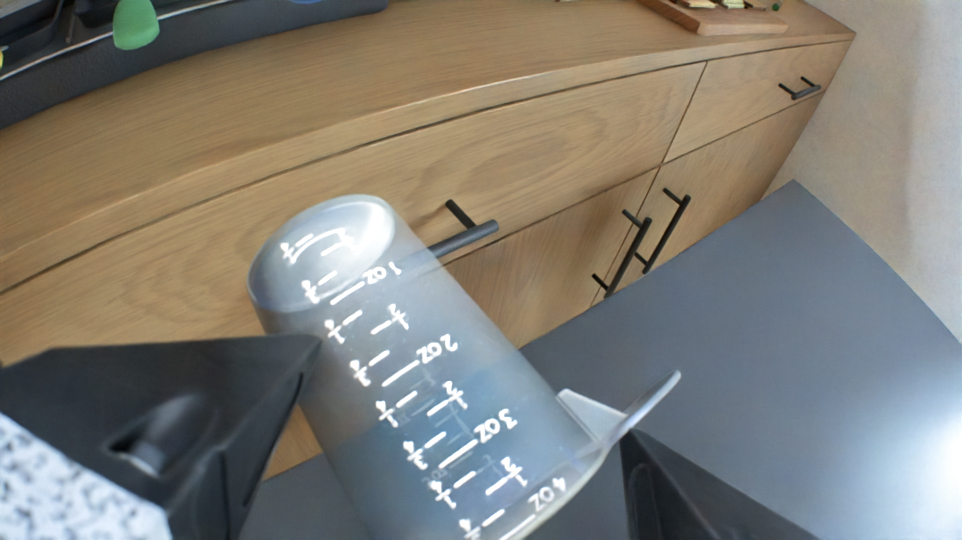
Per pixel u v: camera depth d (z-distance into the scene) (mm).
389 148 279
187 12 248
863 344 333
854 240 433
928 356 335
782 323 337
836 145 1077
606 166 473
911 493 241
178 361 64
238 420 56
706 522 67
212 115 237
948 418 288
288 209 261
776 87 668
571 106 364
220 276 259
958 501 233
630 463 99
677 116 500
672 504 78
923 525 223
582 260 613
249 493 69
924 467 255
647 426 267
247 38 286
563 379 282
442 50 319
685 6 470
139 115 231
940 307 939
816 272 385
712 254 377
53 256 174
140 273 218
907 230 975
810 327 338
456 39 335
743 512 74
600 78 361
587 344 301
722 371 300
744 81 560
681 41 422
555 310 684
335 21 337
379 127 263
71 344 209
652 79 411
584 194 485
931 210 899
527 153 372
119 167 201
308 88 265
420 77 288
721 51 460
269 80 267
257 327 310
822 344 327
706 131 589
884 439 272
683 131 539
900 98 875
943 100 778
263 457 74
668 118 489
